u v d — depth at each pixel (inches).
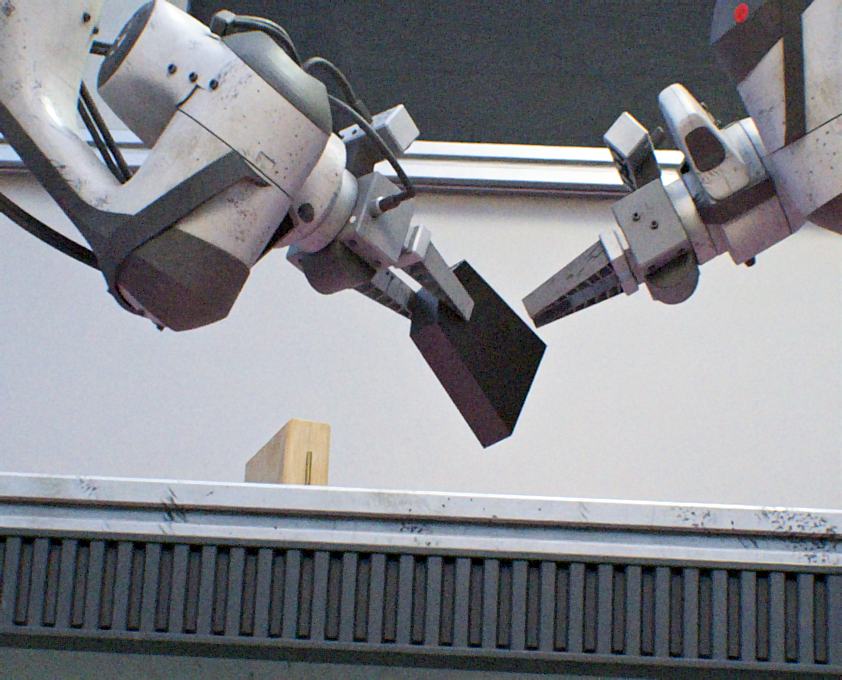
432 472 91.46
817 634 36.54
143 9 57.79
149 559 37.12
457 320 63.48
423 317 63.34
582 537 38.91
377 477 91.47
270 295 93.91
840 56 58.74
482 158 93.89
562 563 36.98
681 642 36.49
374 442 91.90
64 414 92.66
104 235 55.21
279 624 36.85
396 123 61.86
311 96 55.47
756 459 91.21
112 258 54.81
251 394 92.66
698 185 63.36
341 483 91.44
